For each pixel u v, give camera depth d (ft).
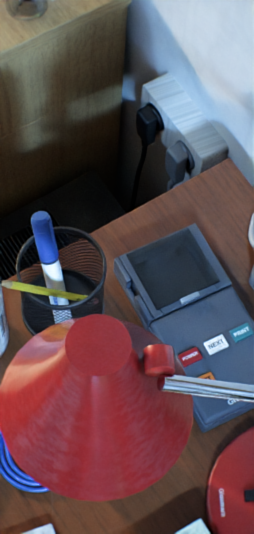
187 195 3.551
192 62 3.934
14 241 4.626
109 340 1.819
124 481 2.015
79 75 4.285
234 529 2.993
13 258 5.054
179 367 2.147
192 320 3.237
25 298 3.344
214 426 3.163
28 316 3.317
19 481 3.076
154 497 3.083
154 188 5.020
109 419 1.899
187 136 4.038
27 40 3.826
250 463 3.080
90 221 4.683
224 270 3.431
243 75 3.621
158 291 3.346
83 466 1.975
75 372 1.808
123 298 3.370
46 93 4.252
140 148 4.913
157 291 3.346
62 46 4.036
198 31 3.752
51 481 2.027
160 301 3.330
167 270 3.381
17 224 4.661
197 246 3.354
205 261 3.331
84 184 4.767
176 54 4.024
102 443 1.935
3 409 2.088
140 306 3.255
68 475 2.000
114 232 3.476
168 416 2.018
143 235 3.476
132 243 3.460
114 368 1.799
